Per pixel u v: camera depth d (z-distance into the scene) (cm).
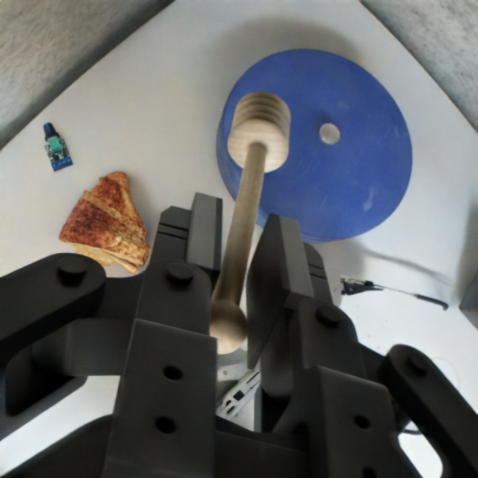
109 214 47.4
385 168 42.6
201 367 7.0
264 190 43.6
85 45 47.1
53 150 48.0
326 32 45.4
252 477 6.7
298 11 45.1
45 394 9.6
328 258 50.0
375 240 49.4
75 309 8.5
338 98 41.6
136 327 7.3
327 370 7.5
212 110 47.7
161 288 8.9
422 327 50.8
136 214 48.2
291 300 9.9
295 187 43.4
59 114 48.3
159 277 9.1
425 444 53.0
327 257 50.0
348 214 43.6
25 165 49.3
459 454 7.6
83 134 48.6
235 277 12.5
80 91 47.8
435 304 50.3
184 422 6.3
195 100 47.6
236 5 45.3
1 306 8.0
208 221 11.1
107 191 47.6
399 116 41.7
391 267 49.8
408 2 41.7
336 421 6.8
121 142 48.6
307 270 10.5
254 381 50.8
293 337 9.1
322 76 41.3
